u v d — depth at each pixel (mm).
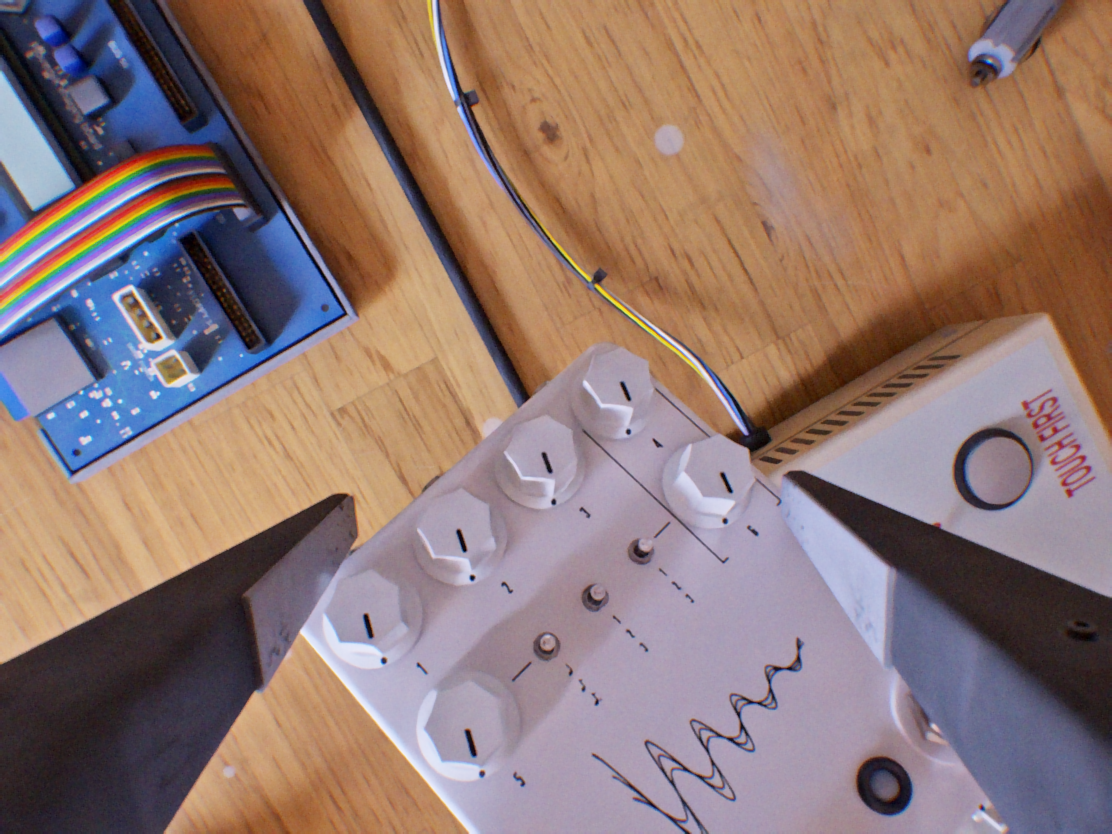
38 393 291
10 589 310
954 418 275
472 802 143
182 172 264
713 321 332
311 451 318
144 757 86
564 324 326
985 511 278
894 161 336
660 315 330
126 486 312
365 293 317
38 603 311
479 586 158
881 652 113
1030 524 280
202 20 306
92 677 88
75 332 294
